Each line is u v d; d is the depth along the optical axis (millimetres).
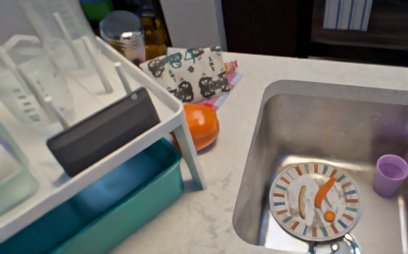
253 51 2095
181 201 547
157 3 1861
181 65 647
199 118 570
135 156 602
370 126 805
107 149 377
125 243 502
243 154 608
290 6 1845
